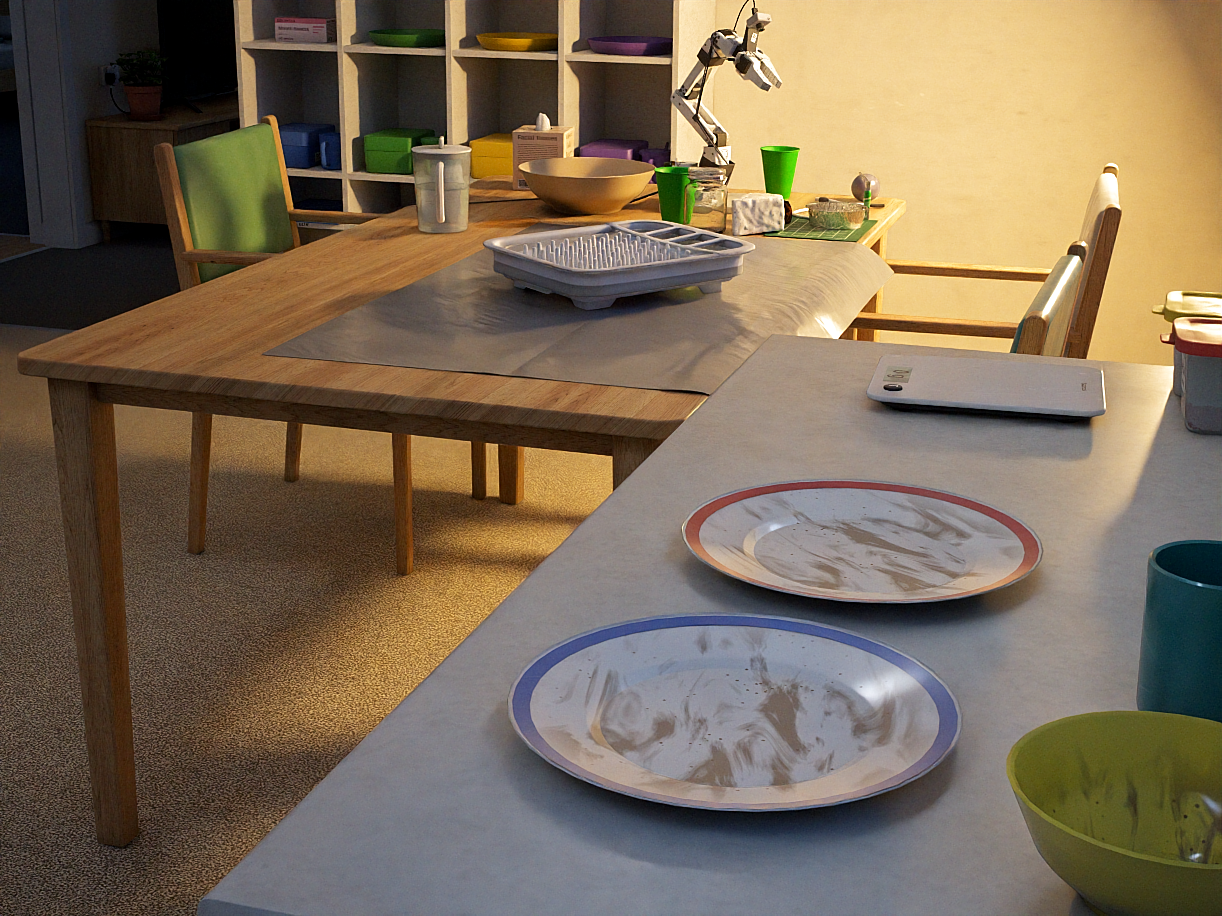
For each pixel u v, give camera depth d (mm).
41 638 3377
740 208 3295
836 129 4702
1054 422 1637
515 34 4755
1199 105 4412
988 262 4680
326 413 2328
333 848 889
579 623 1169
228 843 2653
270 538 3918
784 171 3693
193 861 2602
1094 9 4422
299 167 4840
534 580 1242
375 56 4864
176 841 2657
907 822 920
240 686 3181
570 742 976
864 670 1072
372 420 2310
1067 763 891
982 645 1142
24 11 6921
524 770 971
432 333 2539
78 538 2486
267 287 2830
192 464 3748
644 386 2274
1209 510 1402
